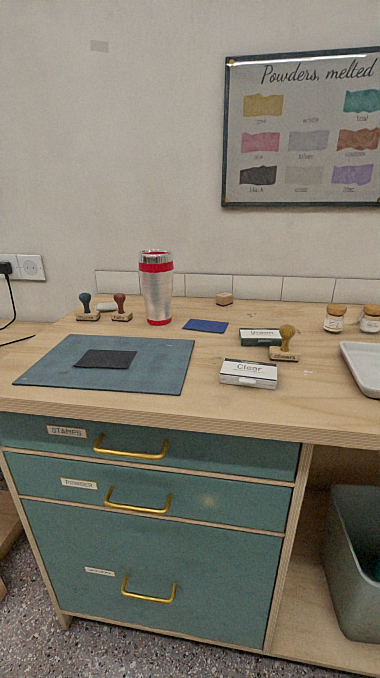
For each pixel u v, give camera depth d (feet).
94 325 2.553
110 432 1.800
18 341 3.188
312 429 1.430
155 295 2.406
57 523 2.284
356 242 2.787
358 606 2.418
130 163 2.800
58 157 2.873
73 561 2.478
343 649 2.628
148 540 2.197
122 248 3.147
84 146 2.799
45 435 1.898
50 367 1.911
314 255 2.890
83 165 2.869
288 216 2.783
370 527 3.145
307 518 3.688
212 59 2.397
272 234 2.868
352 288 2.938
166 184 2.827
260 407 1.564
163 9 2.317
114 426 1.775
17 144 2.880
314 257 2.897
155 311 2.482
